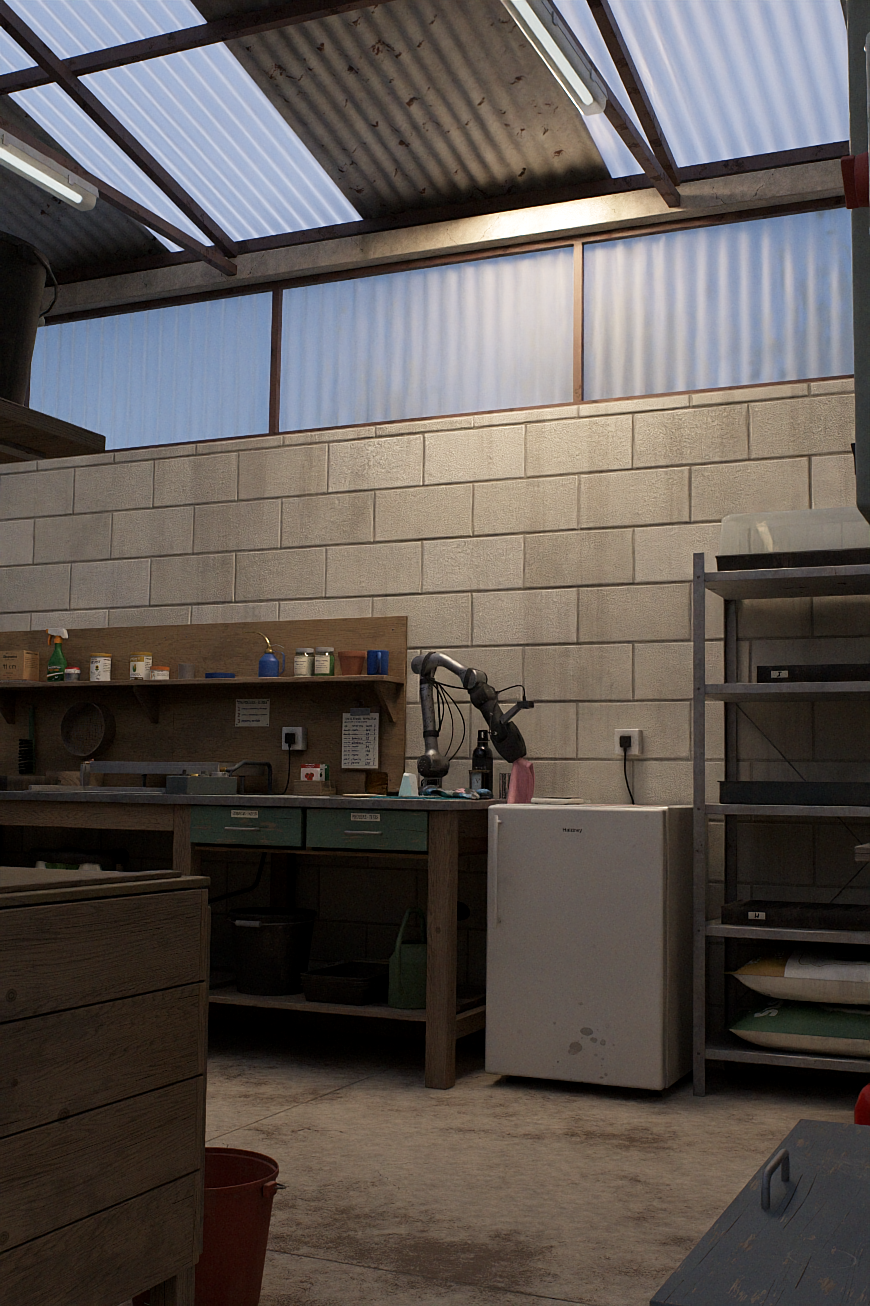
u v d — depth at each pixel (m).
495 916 4.257
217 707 5.486
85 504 5.866
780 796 4.189
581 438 4.990
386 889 5.147
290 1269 2.624
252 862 5.393
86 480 5.874
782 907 4.238
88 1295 1.903
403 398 5.428
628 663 4.848
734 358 4.900
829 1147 1.836
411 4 4.348
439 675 5.136
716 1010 4.622
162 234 5.238
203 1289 2.328
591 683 4.896
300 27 4.505
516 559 5.051
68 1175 1.873
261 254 5.612
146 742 5.608
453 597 5.140
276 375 5.611
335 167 5.215
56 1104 1.855
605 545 4.919
